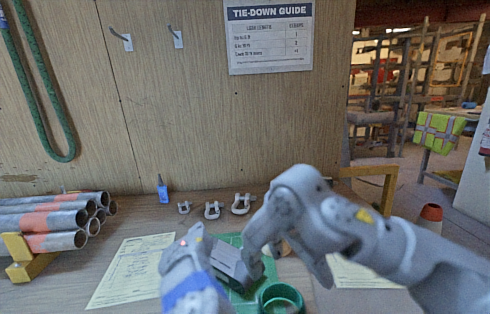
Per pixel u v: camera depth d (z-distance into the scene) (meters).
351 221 0.215
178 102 0.785
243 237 0.321
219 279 0.458
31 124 0.783
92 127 0.798
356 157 3.858
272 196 0.256
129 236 0.635
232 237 0.598
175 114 0.799
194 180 0.894
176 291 0.221
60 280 0.497
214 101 0.791
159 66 0.741
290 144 0.864
